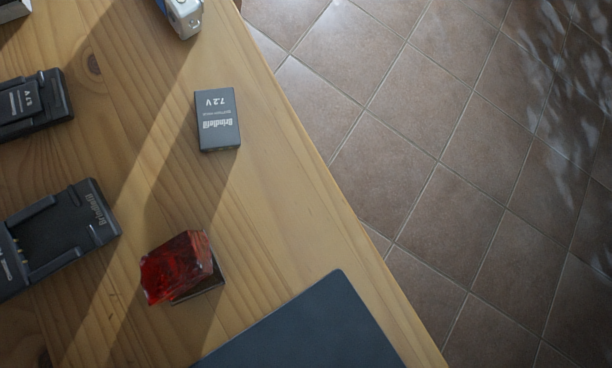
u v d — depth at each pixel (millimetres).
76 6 406
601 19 1722
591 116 1468
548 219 1242
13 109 321
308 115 1269
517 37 1569
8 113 319
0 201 307
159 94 385
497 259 1153
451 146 1308
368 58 1399
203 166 362
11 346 262
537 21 1629
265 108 400
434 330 1025
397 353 311
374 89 1351
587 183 1332
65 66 376
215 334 296
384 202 1184
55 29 390
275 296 320
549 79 1508
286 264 335
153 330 288
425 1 1556
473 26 1548
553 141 1385
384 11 1498
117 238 317
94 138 352
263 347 296
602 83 1554
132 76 387
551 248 1195
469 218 1203
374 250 355
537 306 1099
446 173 1261
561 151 1372
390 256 1110
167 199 342
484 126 1363
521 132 1379
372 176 1216
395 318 327
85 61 383
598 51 1629
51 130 346
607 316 1118
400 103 1346
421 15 1525
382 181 1214
